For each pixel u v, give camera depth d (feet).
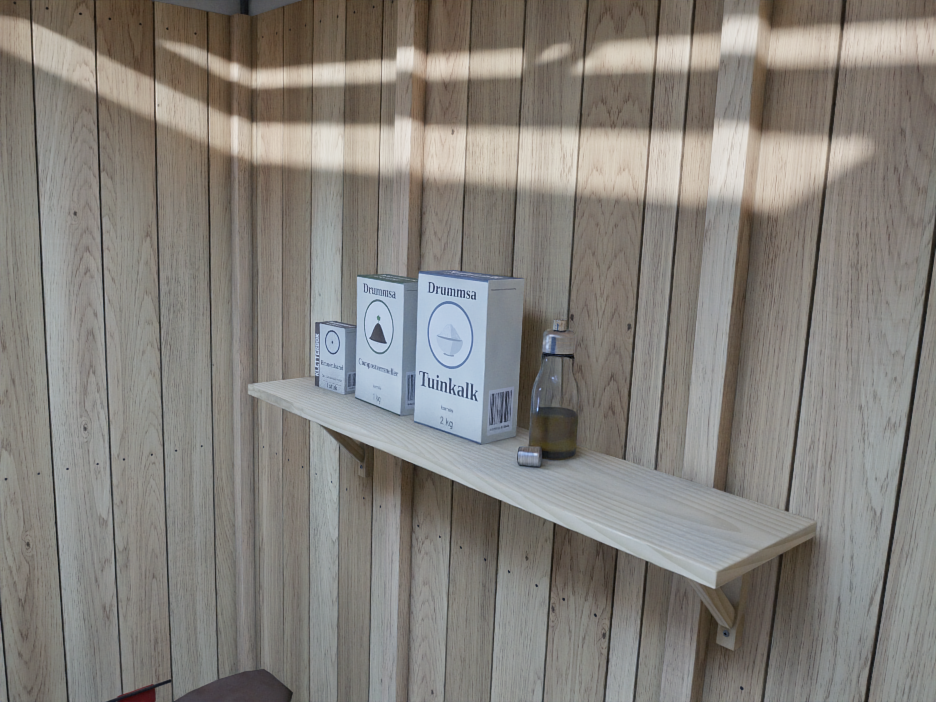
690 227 3.173
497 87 3.894
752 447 3.058
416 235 4.406
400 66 4.280
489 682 4.344
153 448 5.767
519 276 3.900
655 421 3.383
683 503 2.899
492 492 3.047
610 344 3.524
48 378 5.223
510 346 3.546
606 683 3.738
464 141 4.104
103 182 5.246
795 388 2.909
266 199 5.691
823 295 2.802
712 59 3.034
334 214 5.058
